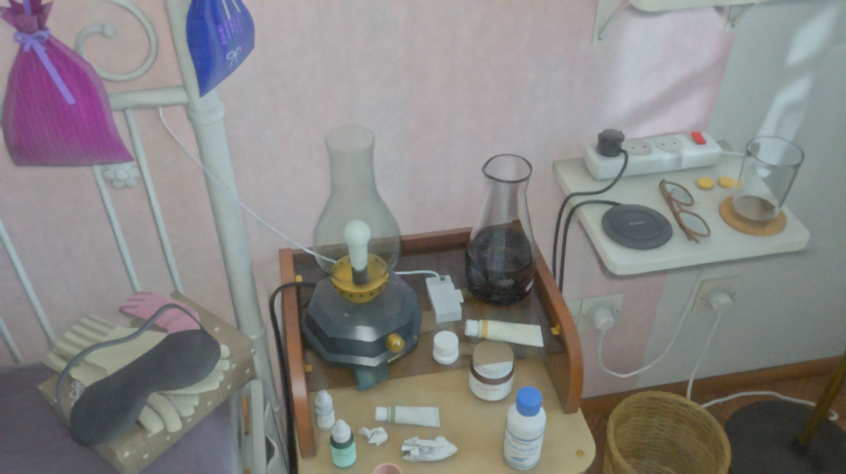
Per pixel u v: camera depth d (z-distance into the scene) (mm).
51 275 1138
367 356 986
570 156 1186
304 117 1051
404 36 1003
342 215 1172
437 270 1228
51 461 968
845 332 1642
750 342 1598
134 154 1036
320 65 1006
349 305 995
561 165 1172
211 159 988
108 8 907
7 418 1020
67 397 954
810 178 1322
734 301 1500
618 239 1024
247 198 1118
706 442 1353
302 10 954
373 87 1042
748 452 1522
